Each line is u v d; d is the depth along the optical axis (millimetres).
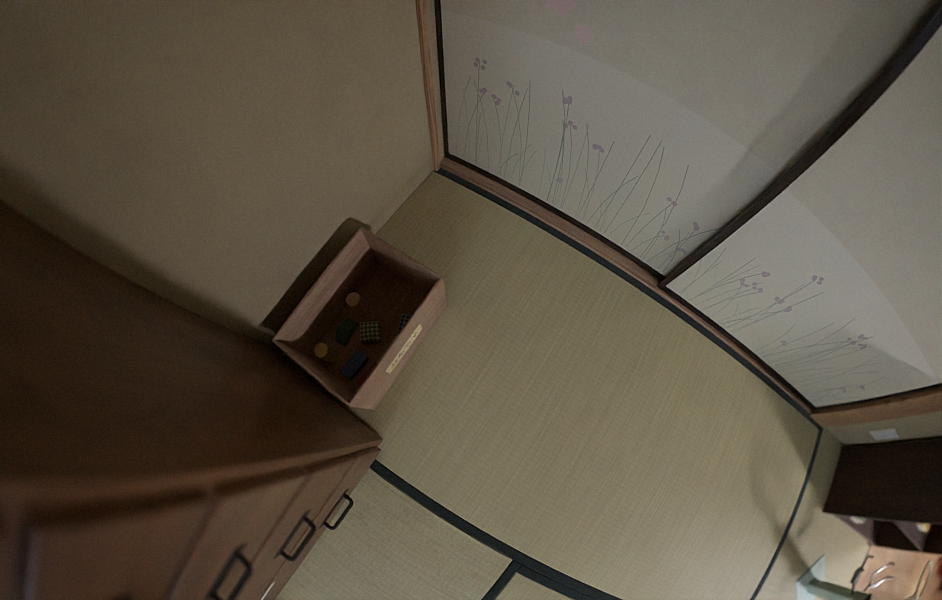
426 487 812
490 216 1056
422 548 759
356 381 872
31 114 123
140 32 193
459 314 956
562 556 749
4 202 132
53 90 135
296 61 435
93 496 97
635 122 601
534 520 783
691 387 887
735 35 318
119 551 108
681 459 822
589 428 858
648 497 792
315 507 502
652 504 785
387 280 981
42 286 154
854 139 269
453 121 933
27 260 145
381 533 769
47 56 103
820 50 228
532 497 803
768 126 402
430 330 942
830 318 551
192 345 399
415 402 881
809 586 602
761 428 836
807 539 684
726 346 925
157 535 143
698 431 845
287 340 776
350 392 827
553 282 987
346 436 595
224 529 234
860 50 172
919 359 352
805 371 742
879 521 595
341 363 905
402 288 973
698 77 428
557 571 735
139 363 238
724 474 799
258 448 304
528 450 843
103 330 216
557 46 547
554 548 757
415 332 817
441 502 800
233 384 407
